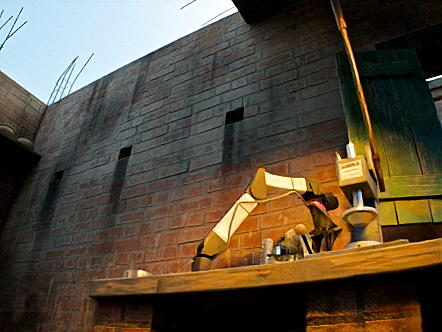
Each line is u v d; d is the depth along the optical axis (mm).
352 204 1071
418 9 1874
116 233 2299
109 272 2163
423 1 1885
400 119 1509
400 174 1378
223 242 1164
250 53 2465
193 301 1071
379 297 747
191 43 2939
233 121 2369
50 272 2482
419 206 1294
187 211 2070
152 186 2332
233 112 2295
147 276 1086
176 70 2854
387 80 1633
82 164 2936
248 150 2049
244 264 1711
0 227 3186
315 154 1802
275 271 877
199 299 1039
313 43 2189
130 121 2849
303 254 1184
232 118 2345
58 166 3141
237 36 2651
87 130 3163
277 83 2184
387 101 1572
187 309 1185
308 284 827
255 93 2248
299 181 1404
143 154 2551
